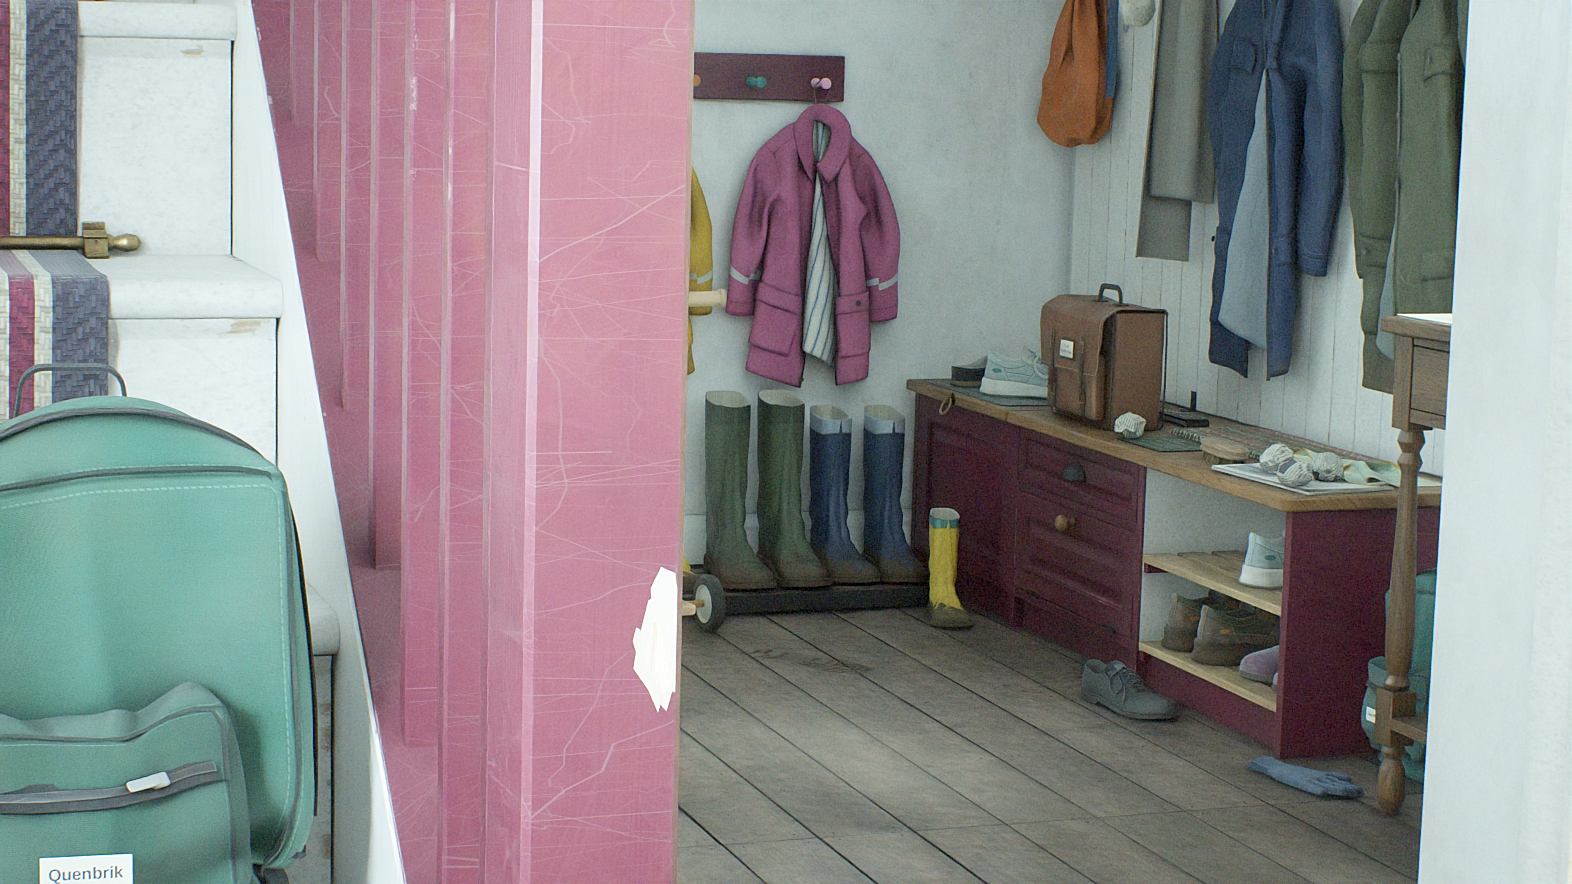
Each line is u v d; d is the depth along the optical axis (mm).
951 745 4853
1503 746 2496
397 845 1676
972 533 6082
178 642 1621
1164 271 6018
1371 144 5026
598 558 1313
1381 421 5195
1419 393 4327
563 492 1303
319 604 1870
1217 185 5665
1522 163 2450
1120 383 5522
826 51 6248
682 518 1328
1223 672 5066
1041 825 4356
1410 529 4396
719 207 6215
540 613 1308
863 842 4235
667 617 1329
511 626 1332
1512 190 2466
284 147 2058
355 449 1877
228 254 2264
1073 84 6219
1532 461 2446
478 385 1592
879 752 4790
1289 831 4355
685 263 1309
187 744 1590
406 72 1678
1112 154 6246
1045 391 6008
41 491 1591
